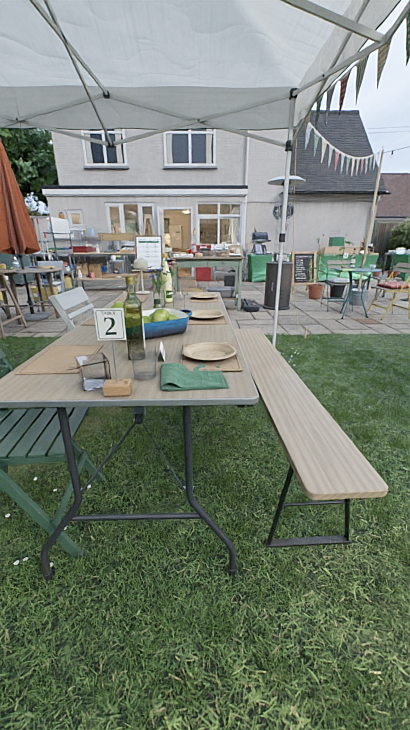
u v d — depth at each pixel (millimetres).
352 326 4379
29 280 8570
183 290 5342
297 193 10397
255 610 1018
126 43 2150
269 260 8865
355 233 11182
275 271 5214
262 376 1661
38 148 11708
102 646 929
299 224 11039
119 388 817
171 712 798
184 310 1491
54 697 825
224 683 850
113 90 2518
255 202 10749
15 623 970
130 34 2092
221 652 914
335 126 11835
